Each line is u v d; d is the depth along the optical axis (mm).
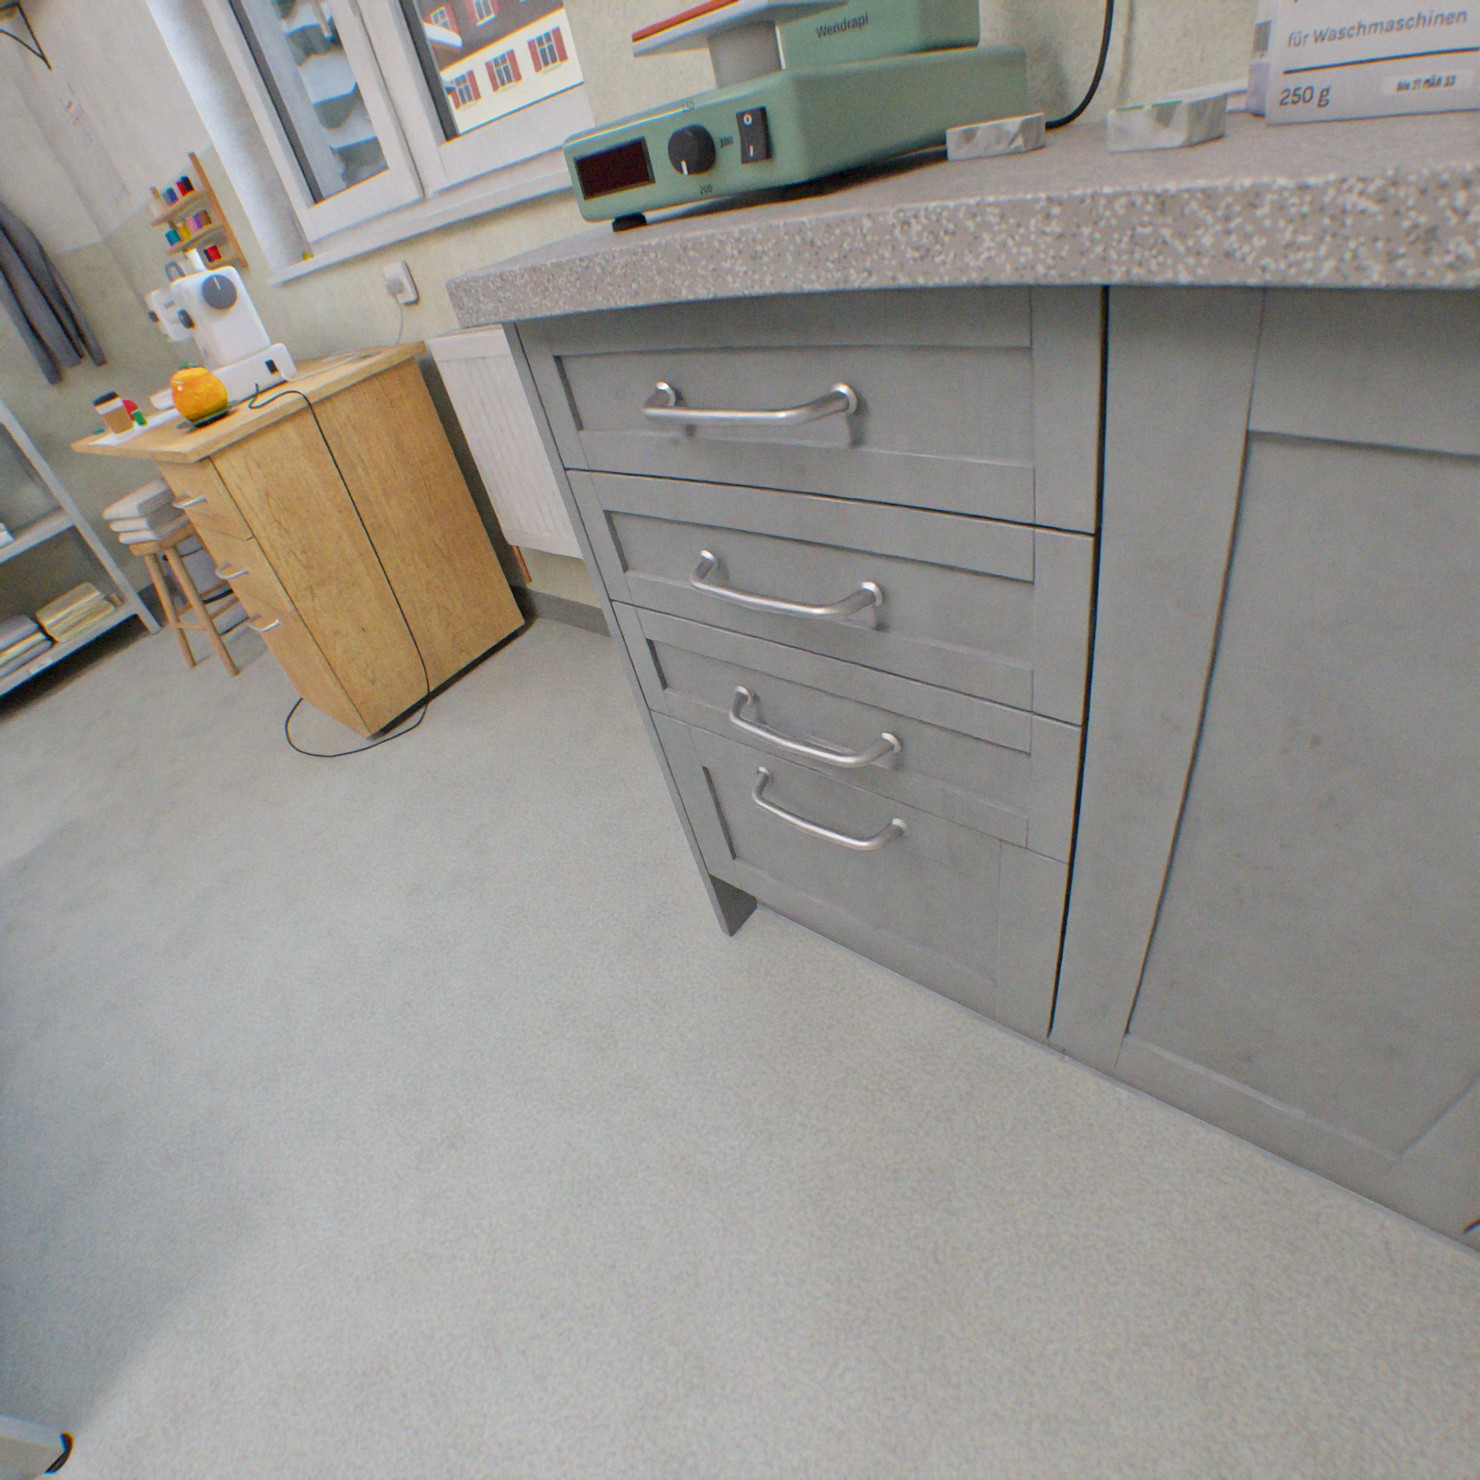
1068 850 605
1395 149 258
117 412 1714
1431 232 232
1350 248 249
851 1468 657
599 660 1850
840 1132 918
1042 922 681
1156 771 504
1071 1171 822
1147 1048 695
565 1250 868
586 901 1288
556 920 1270
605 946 1210
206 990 1301
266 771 1813
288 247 1887
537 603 2053
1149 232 288
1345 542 351
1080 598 464
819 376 492
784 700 736
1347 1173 614
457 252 1393
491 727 1735
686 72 905
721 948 1163
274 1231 940
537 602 2050
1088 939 654
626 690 1730
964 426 450
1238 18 574
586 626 1962
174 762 1959
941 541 505
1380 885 447
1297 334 306
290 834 1599
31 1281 936
